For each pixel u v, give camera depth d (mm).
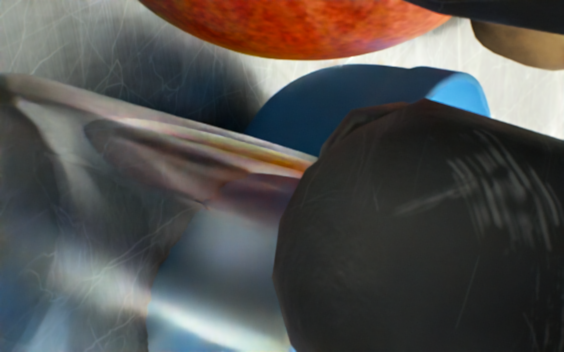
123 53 223
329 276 76
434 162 76
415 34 174
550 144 79
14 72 198
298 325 80
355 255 75
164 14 177
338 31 166
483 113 269
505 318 72
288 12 162
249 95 267
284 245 81
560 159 77
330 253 76
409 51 336
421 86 238
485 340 73
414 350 74
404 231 74
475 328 73
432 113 80
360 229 75
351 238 76
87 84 216
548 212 74
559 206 74
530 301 72
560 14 75
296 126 241
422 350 74
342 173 78
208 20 170
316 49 172
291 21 164
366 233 75
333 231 77
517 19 77
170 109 241
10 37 194
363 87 243
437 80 240
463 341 73
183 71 242
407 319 74
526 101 442
